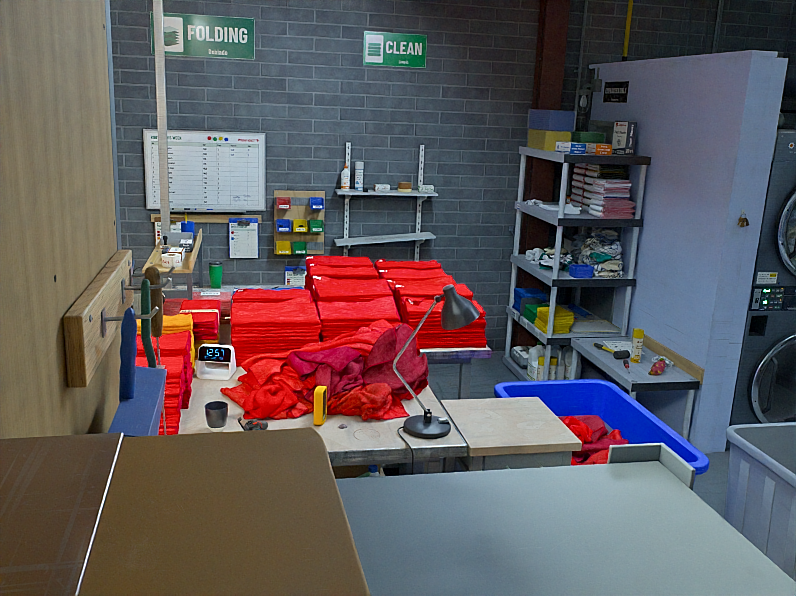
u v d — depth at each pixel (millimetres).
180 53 5585
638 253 5470
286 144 5902
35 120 775
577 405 3903
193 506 208
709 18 5859
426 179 6183
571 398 3888
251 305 3769
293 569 182
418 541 365
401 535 370
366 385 3023
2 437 663
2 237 667
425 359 3235
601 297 6255
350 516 385
